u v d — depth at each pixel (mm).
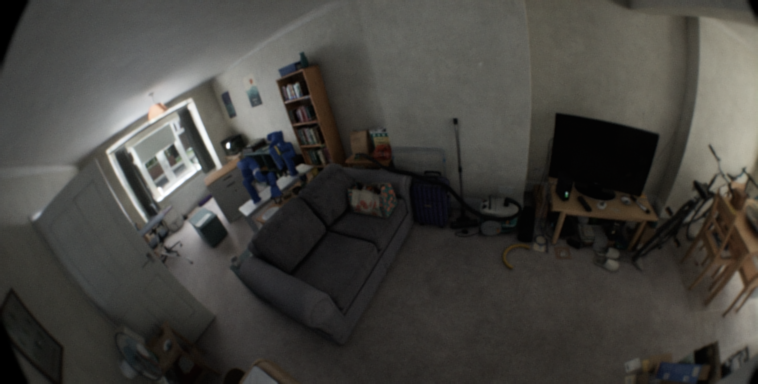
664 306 828
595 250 1590
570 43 1430
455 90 1864
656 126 1265
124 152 2477
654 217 1114
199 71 2503
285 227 1707
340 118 3013
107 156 2085
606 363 829
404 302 1777
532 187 2461
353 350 1497
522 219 2087
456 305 1646
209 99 3968
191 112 4037
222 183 3181
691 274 798
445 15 1502
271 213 2104
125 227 1084
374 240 1881
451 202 2581
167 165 3748
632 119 1425
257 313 1883
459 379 1168
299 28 2407
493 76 1641
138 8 422
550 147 2113
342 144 3274
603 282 1322
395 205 2160
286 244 1665
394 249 2165
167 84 2047
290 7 1725
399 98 2149
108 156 2105
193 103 3652
